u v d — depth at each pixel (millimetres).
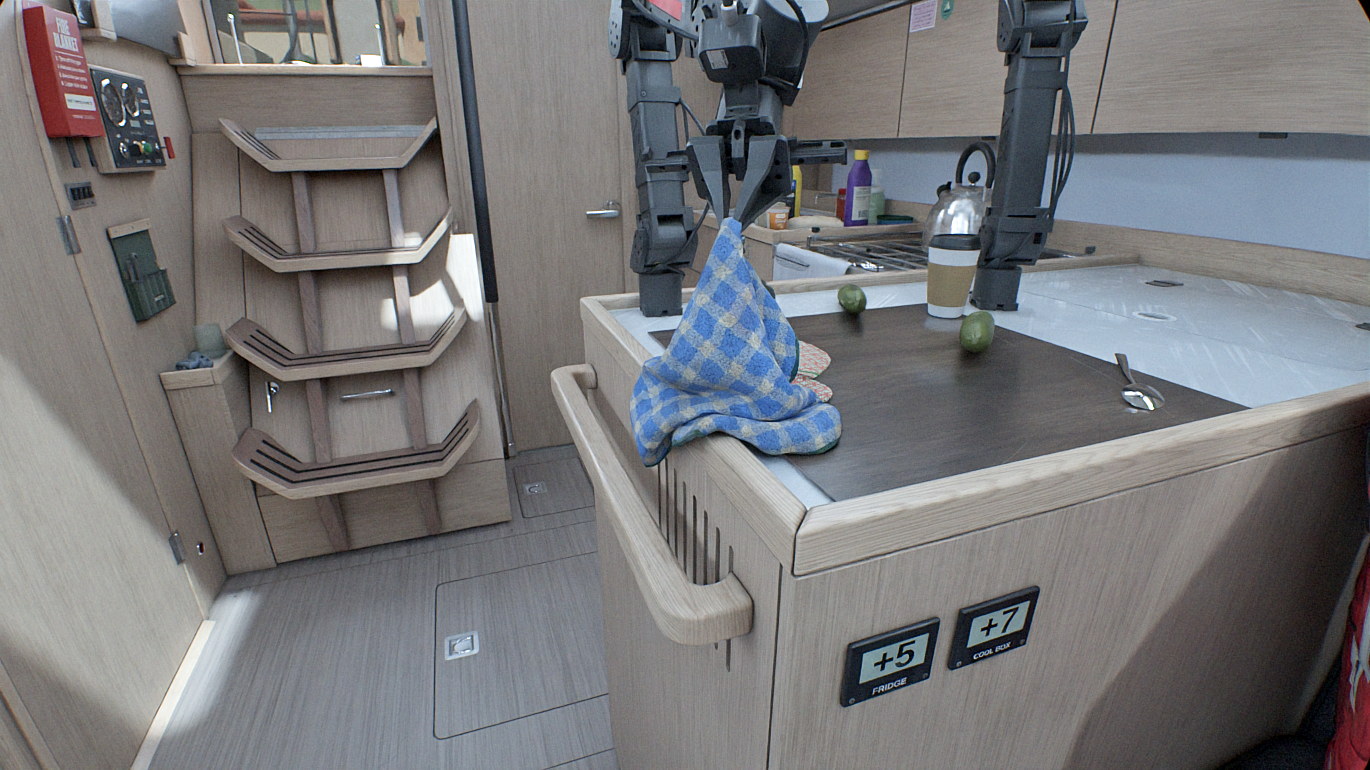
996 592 427
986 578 418
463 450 1722
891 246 1676
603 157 2157
